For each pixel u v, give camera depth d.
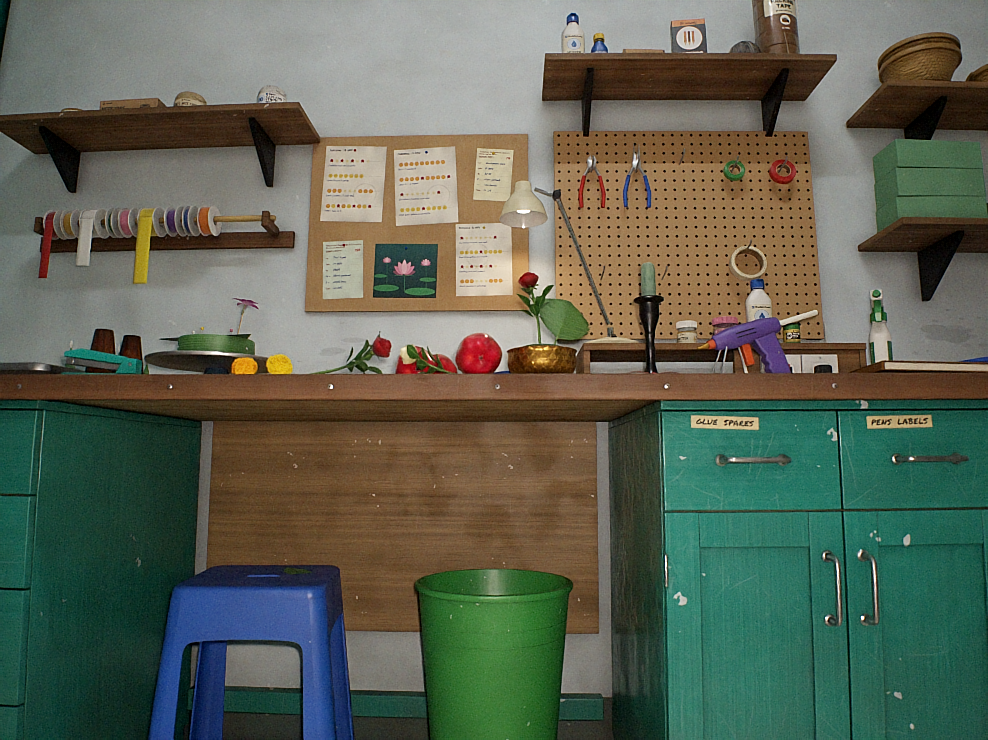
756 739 1.022
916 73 1.670
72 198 1.873
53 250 1.838
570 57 1.666
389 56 1.901
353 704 1.566
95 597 1.279
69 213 1.766
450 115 1.870
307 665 1.150
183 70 1.917
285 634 1.157
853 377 1.040
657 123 1.848
